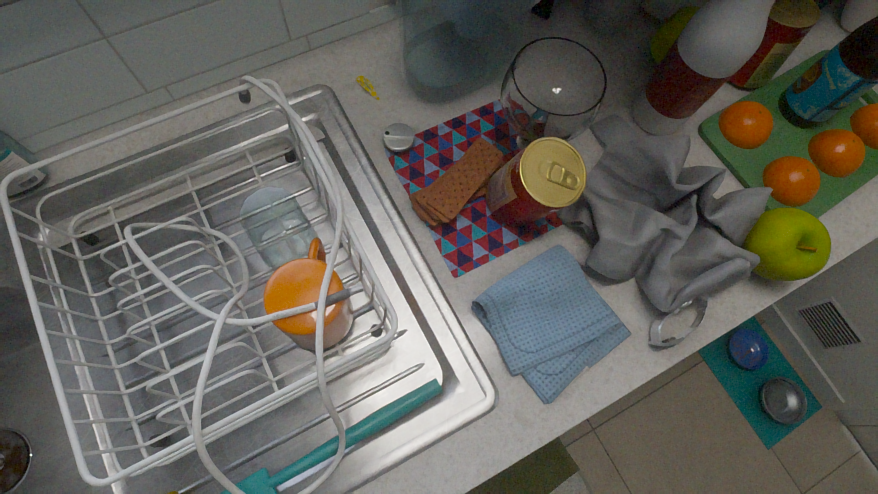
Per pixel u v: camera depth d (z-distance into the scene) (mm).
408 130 651
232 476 530
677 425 1453
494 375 580
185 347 570
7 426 678
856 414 1425
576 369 583
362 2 683
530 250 635
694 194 613
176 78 641
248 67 685
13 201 609
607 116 712
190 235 615
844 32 801
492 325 589
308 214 635
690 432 1448
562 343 591
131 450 531
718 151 696
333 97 686
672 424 1453
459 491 537
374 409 562
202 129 656
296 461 511
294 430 547
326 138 668
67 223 605
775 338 1562
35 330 689
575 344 591
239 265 607
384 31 735
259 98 682
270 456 539
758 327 1567
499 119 697
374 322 595
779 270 581
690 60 574
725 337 1549
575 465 1387
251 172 649
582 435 1425
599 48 753
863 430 1432
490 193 622
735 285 639
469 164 629
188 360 566
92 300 555
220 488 525
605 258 587
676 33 677
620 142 642
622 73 740
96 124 641
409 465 542
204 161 645
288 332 470
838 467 1443
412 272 612
